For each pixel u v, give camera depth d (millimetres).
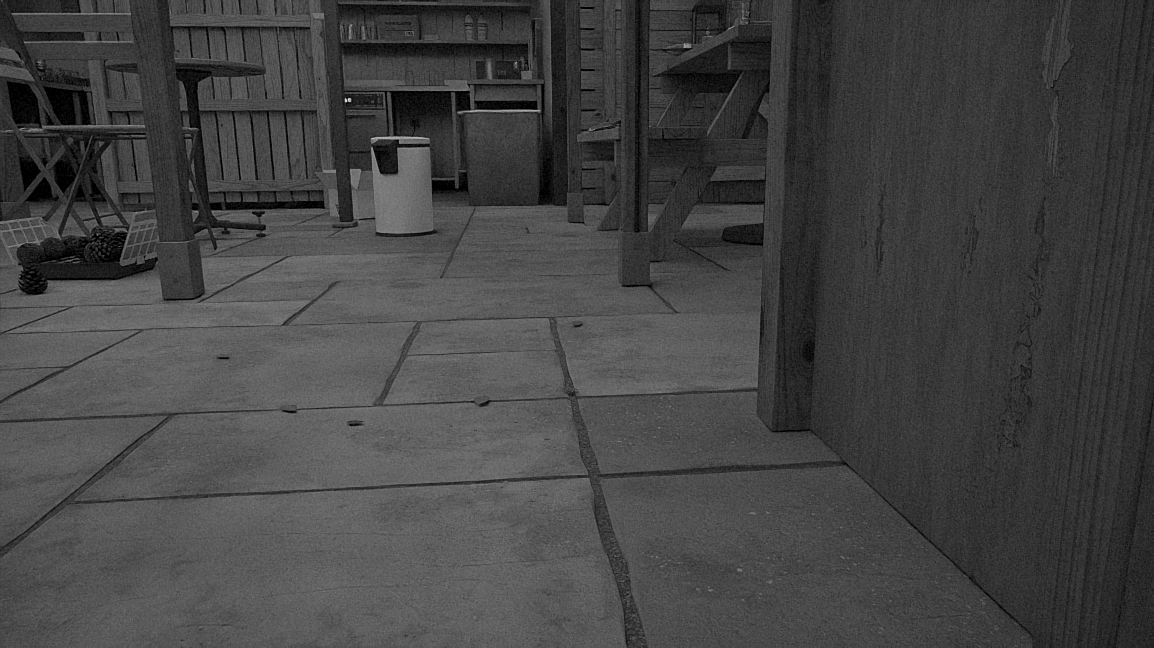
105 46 2538
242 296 2087
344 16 7063
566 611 661
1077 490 488
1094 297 469
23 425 1123
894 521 814
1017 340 625
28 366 1432
